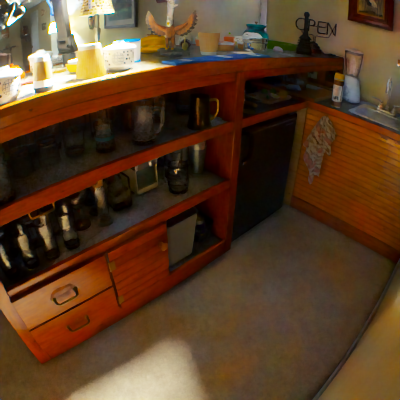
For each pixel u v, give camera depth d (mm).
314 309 1404
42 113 744
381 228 1668
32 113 722
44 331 1005
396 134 1391
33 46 7244
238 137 1399
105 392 1016
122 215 1256
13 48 8116
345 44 1884
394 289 904
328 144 1684
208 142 1537
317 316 1366
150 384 1072
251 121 1418
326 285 1536
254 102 1665
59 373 1056
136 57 1105
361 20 1644
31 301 916
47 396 946
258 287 1542
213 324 1348
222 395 1038
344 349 1185
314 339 1253
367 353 548
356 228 1812
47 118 761
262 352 1213
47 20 5845
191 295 1496
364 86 1922
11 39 7888
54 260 1013
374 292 1463
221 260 1711
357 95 1779
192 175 1546
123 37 3856
